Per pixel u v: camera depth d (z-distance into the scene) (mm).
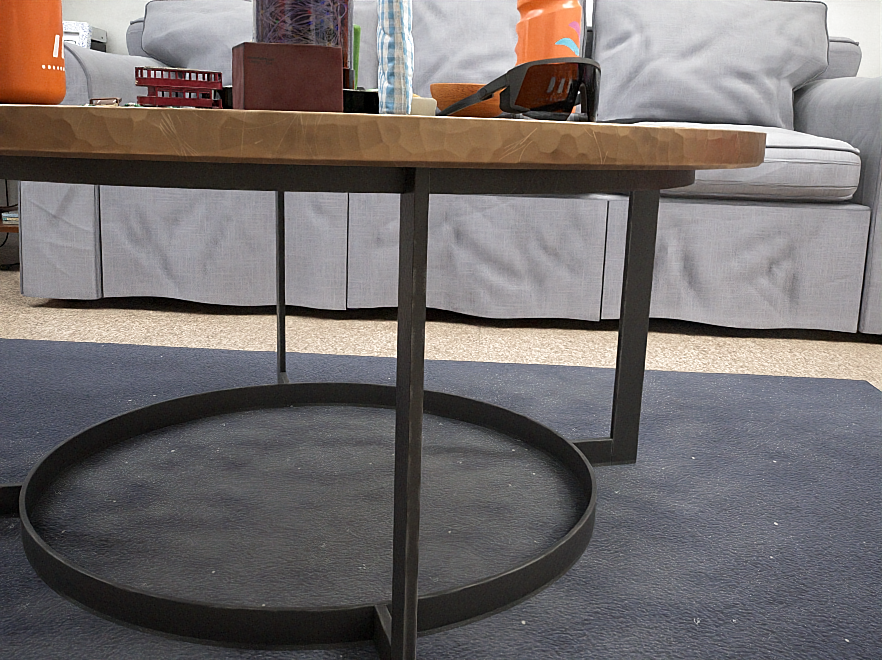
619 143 559
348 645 715
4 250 2802
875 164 1833
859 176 1845
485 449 1174
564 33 932
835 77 2429
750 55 2183
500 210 1874
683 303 1889
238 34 2208
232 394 1281
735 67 2171
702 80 2166
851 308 1869
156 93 716
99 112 487
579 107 2274
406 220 565
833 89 2161
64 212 1920
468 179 581
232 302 1945
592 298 1901
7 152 507
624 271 1078
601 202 1861
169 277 1946
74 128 491
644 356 1107
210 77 745
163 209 1917
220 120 484
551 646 727
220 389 1274
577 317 1909
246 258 1928
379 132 495
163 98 721
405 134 499
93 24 2717
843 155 1807
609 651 722
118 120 487
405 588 607
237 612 702
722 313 1882
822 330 2009
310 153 492
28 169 578
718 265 1867
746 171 1817
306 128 488
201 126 485
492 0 2260
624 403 1114
